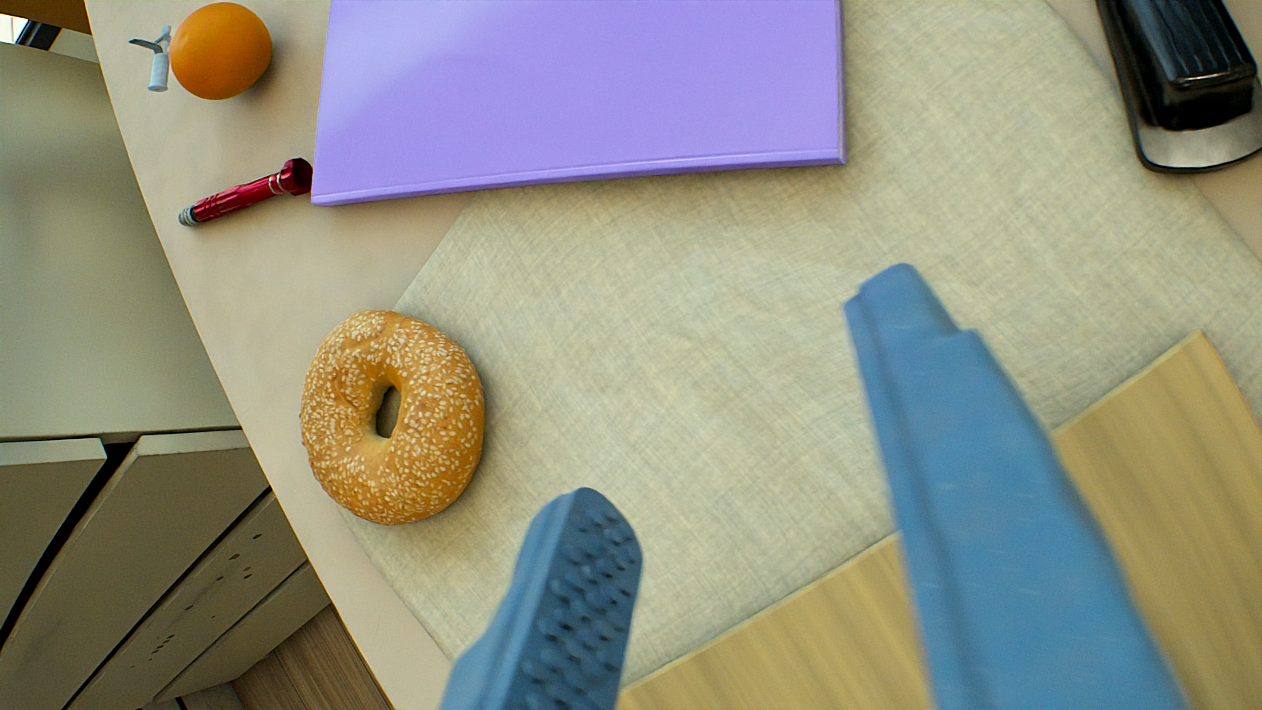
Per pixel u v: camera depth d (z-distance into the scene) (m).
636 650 0.340
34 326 0.575
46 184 0.662
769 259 0.322
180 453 0.641
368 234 0.392
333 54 0.388
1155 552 0.257
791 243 0.319
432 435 0.344
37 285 0.598
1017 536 0.062
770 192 0.321
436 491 0.350
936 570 0.067
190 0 0.450
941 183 0.298
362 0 0.382
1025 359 0.288
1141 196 0.272
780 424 0.320
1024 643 0.053
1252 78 0.229
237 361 0.425
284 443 0.412
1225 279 0.260
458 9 0.361
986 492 0.068
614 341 0.345
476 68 0.356
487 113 0.353
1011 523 0.064
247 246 0.423
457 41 0.360
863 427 0.309
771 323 0.322
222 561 0.898
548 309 0.355
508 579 0.362
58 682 0.896
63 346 0.592
